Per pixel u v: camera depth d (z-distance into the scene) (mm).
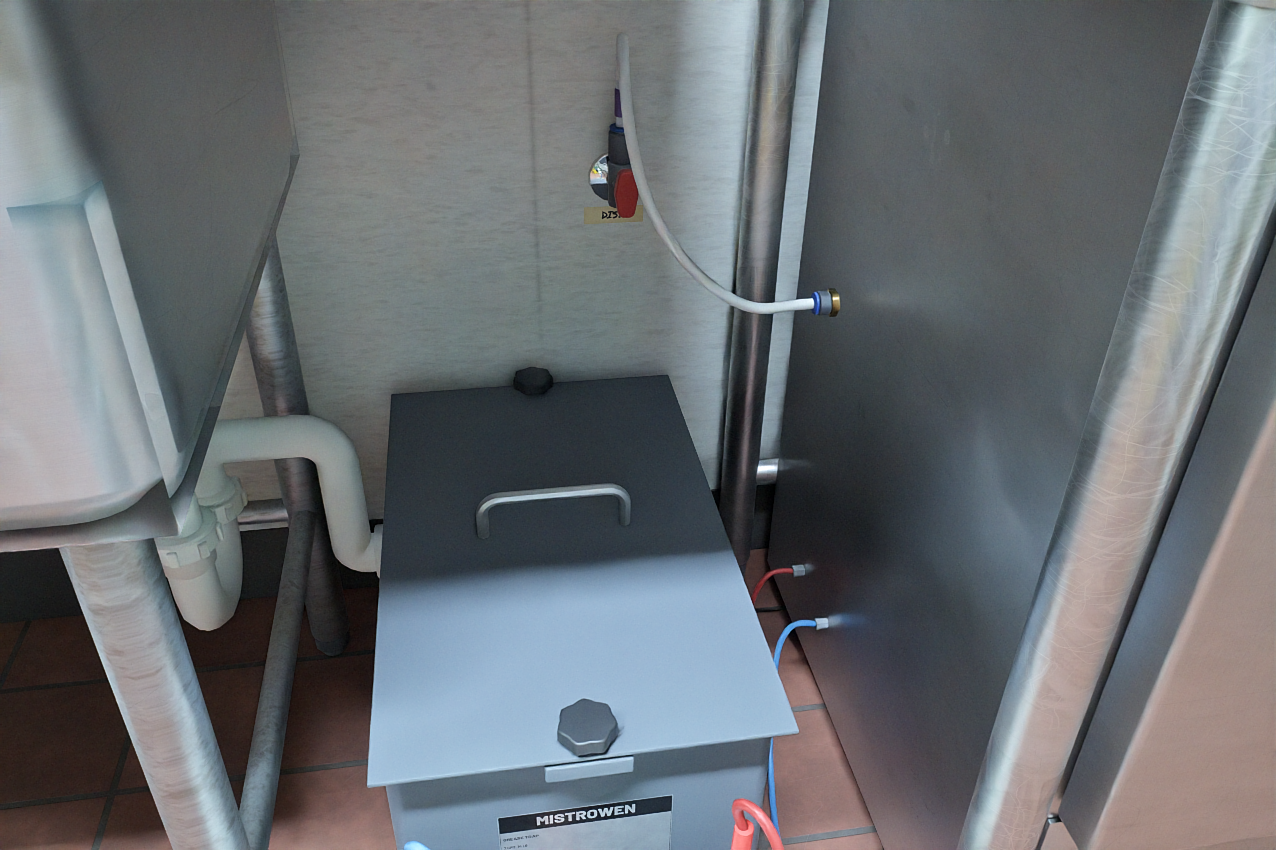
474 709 717
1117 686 560
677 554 858
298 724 1076
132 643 520
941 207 720
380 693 728
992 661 697
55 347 400
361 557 982
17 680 1119
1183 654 511
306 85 930
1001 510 668
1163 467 447
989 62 640
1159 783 570
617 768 697
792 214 1080
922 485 788
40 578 1165
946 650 768
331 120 950
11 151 361
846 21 868
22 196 370
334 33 910
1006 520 663
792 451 1117
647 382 1086
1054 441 600
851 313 909
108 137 397
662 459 971
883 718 908
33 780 1013
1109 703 569
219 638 1176
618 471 953
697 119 1007
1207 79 370
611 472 952
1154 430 435
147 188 438
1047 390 603
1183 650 510
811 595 1089
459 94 956
